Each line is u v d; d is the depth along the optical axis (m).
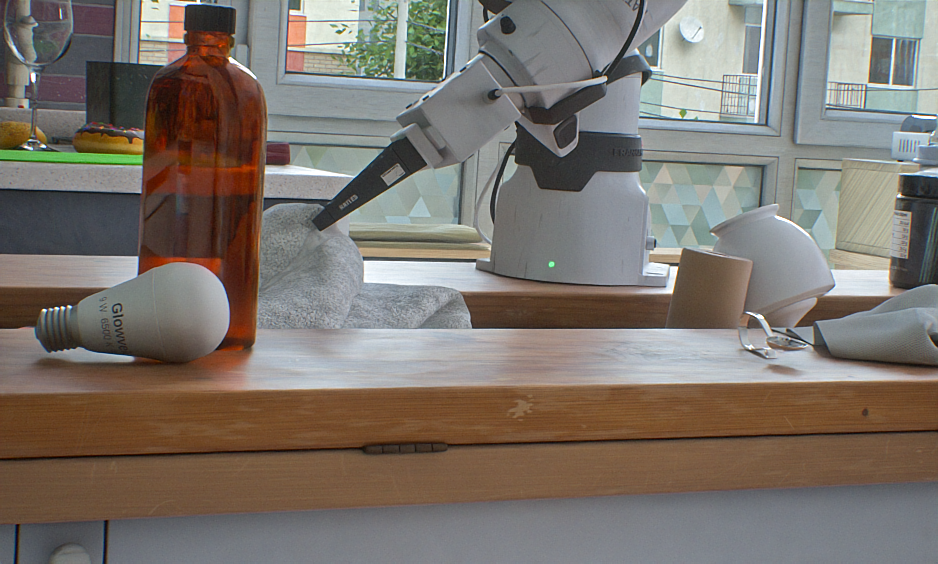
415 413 1.013
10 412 0.914
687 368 1.155
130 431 0.942
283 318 1.253
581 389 1.059
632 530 1.118
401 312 1.343
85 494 0.936
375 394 1.001
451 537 1.063
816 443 1.138
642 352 1.218
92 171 2.068
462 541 1.066
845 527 1.190
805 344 1.201
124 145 2.265
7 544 0.949
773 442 1.123
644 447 1.082
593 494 1.071
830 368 1.197
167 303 1.017
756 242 1.522
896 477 1.169
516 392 1.040
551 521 1.091
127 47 2.973
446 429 1.023
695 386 1.094
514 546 1.082
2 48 2.879
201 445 0.960
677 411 1.089
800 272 1.512
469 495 1.034
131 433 0.943
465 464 1.031
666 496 1.126
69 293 1.387
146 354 1.034
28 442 0.920
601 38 1.382
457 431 1.026
